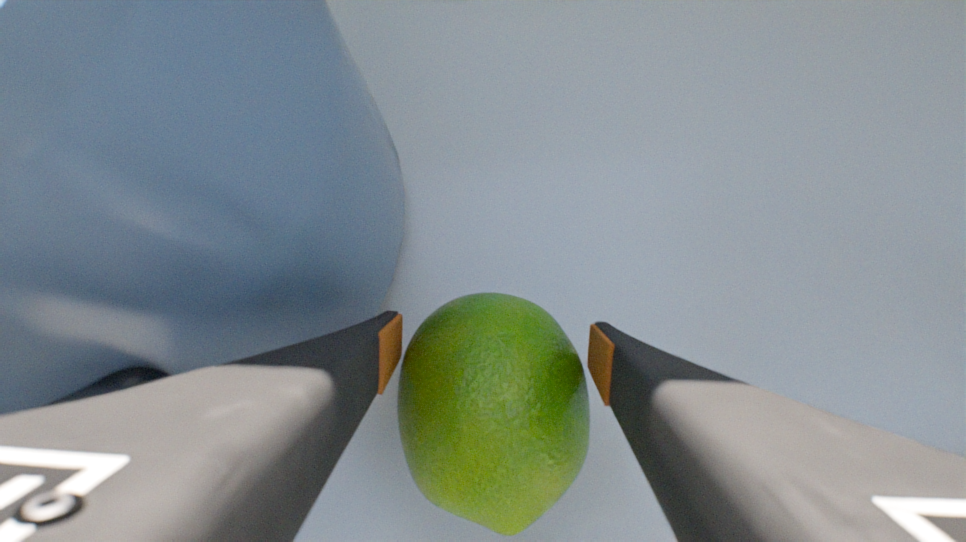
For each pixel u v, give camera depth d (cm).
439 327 12.8
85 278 7.3
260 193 9.1
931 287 16.9
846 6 20.0
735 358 16.4
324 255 11.4
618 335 12.1
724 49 19.5
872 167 18.1
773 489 5.2
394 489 15.5
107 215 7.1
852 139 18.4
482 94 19.1
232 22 8.1
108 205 7.0
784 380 16.2
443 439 11.3
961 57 19.3
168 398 6.6
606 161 18.3
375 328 11.7
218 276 9.0
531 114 18.9
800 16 19.9
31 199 6.3
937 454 6.0
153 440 5.4
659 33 19.7
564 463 11.5
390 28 20.0
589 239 17.6
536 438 11.2
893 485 5.2
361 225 12.8
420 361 12.5
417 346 12.9
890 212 17.7
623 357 10.7
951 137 18.4
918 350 16.4
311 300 11.7
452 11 20.1
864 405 16.0
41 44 5.6
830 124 18.6
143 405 6.4
